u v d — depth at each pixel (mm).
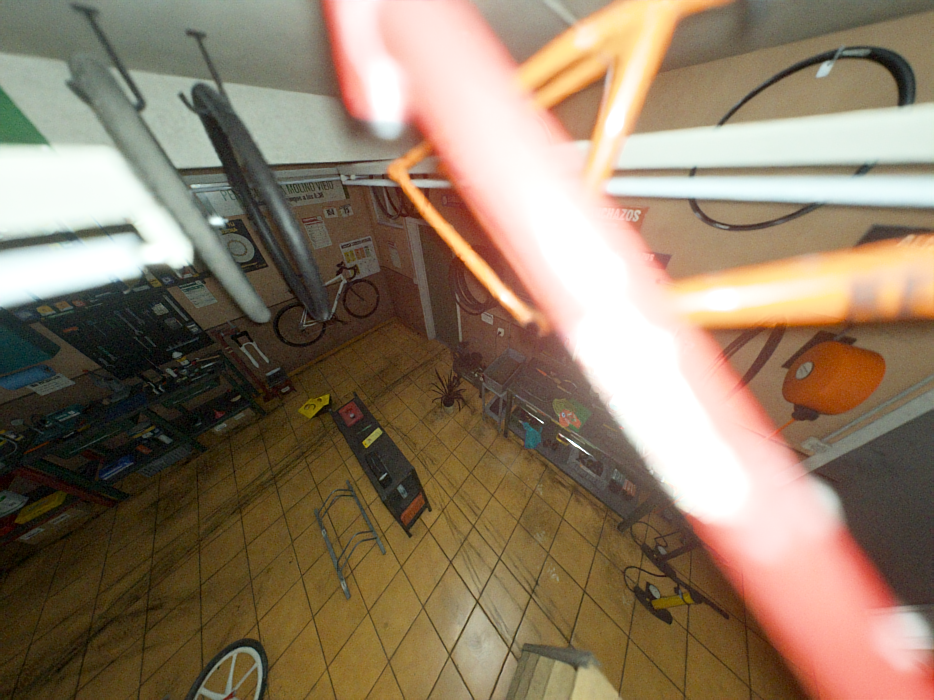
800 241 1090
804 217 1054
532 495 2365
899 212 904
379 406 3344
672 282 1494
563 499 2324
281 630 1749
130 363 2564
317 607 1832
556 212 99
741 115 1050
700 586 1818
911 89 774
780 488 94
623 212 1505
